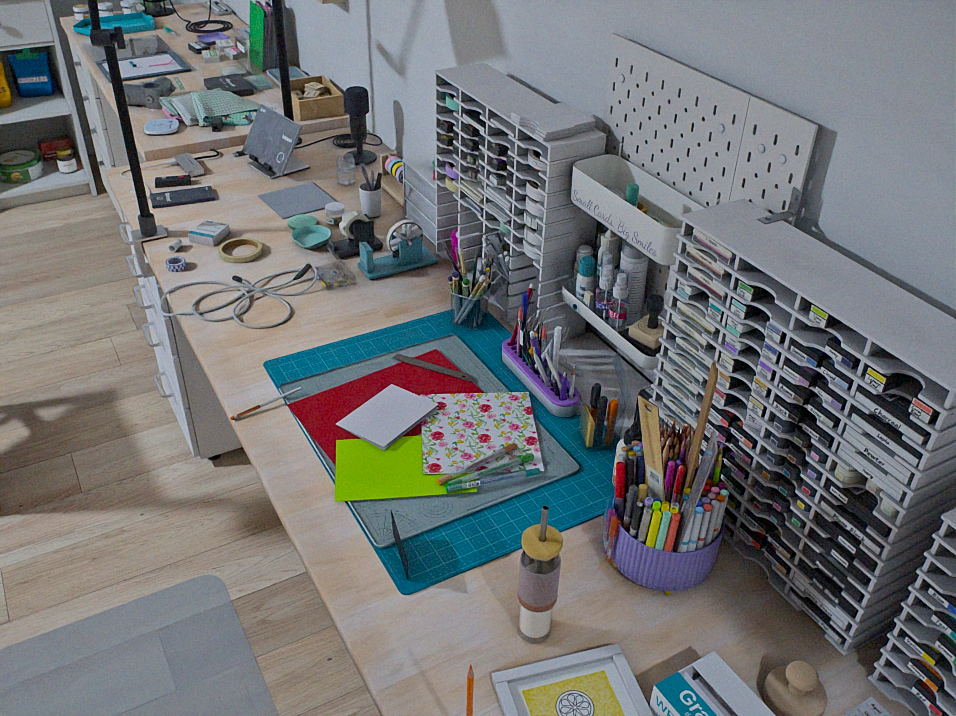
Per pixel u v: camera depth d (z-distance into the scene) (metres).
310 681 1.969
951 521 0.960
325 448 1.456
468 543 1.305
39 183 3.775
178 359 2.292
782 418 1.146
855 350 1.014
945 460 0.997
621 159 1.522
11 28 3.388
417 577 1.252
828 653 1.169
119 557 2.241
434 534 1.318
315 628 2.083
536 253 1.624
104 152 3.387
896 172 1.095
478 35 1.892
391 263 1.940
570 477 1.422
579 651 1.163
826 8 1.120
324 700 1.933
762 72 1.238
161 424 2.657
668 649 1.168
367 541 1.307
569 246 1.611
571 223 1.584
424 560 1.277
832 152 1.171
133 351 2.951
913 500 1.012
